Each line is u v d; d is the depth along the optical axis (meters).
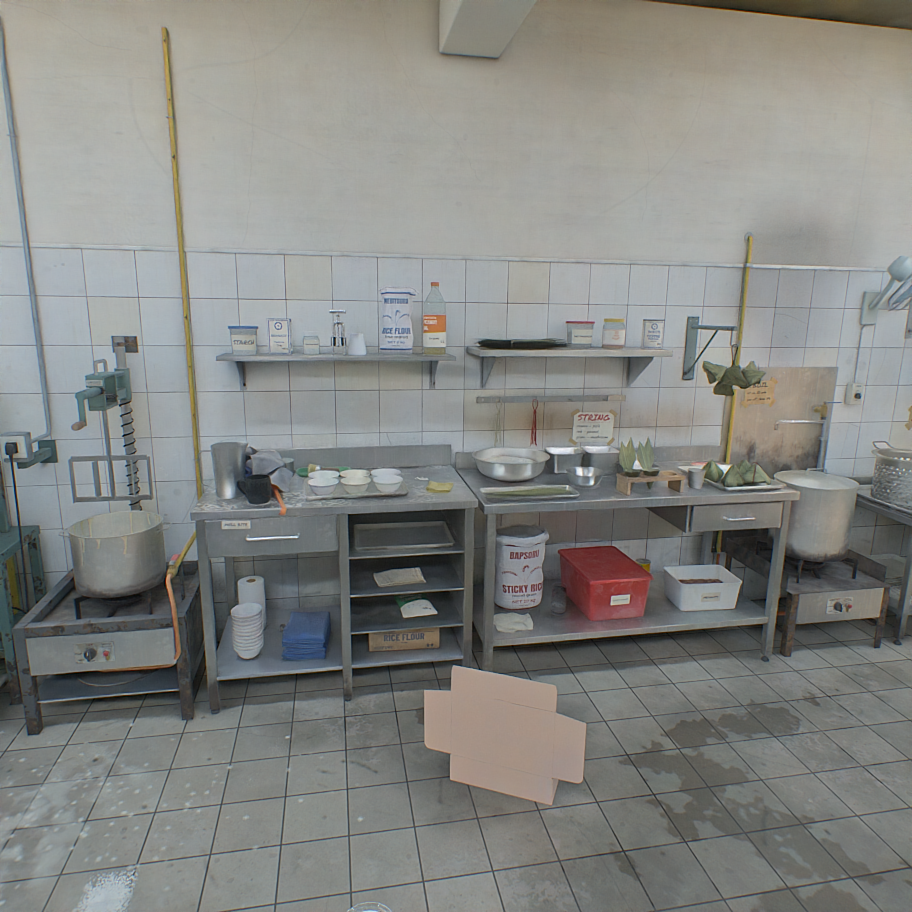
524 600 2.928
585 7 2.798
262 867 1.849
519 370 3.092
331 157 2.738
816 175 3.160
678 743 2.408
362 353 2.809
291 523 2.420
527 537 3.036
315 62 2.650
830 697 2.711
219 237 2.724
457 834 1.975
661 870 1.857
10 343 2.663
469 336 3.012
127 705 2.594
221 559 3.020
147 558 2.526
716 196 3.089
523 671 2.877
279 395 2.909
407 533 2.793
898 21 3.005
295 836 1.960
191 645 2.542
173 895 1.758
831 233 3.241
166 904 1.731
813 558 3.064
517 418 3.142
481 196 2.887
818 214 3.206
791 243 3.213
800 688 2.774
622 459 2.753
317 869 1.845
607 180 2.976
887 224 3.288
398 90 2.731
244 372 2.856
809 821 2.044
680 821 2.037
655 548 3.443
